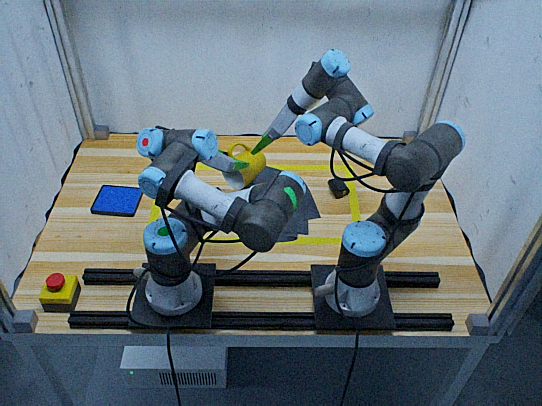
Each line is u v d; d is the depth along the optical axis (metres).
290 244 1.335
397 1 1.398
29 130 1.277
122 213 1.382
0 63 1.125
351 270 1.045
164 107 1.611
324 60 1.034
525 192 1.087
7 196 1.165
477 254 1.301
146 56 1.490
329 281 1.146
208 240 1.071
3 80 1.138
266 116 1.641
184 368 1.621
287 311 1.180
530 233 0.969
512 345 2.135
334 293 1.077
